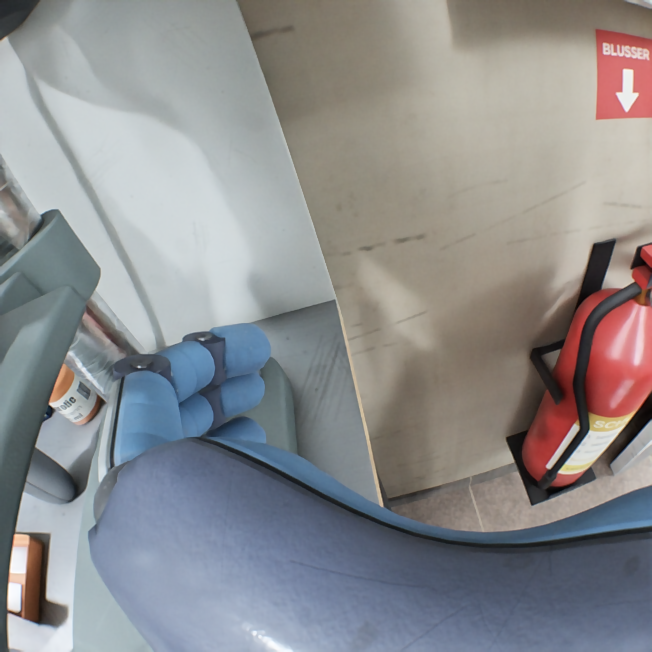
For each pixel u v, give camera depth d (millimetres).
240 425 111
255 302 380
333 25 224
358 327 458
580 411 420
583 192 344
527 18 215
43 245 149
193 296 364
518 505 898
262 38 226
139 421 52
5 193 133
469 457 833
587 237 391
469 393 609
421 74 256
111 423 53
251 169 280
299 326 375
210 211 302
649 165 316
